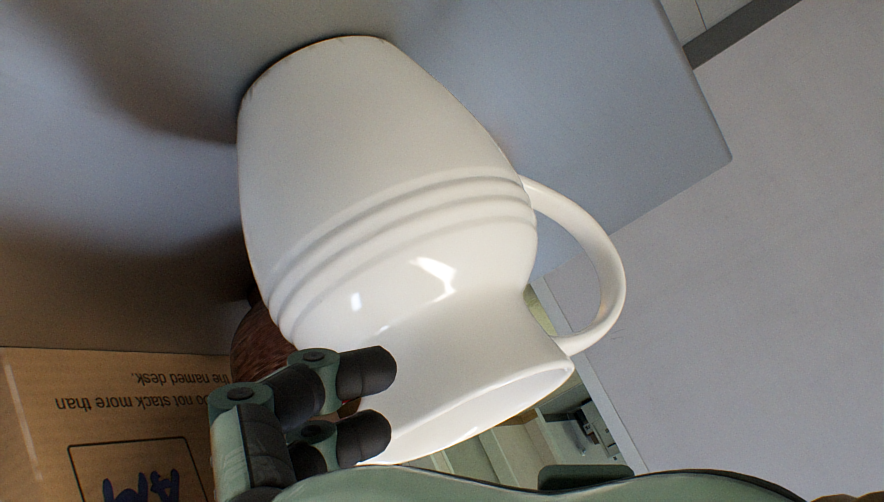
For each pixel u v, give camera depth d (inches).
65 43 10.39
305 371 7.65
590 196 23.53
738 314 90.57
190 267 16.93
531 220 12.11
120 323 17.76
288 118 11.63
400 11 12.69
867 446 83.81
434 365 10.70
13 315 15.56
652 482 4.35
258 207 11.61
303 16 11.84
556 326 98.17
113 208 13.94
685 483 4.25
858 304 86.03
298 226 11.00
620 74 17.72
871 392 84.37
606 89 18.06
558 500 4.61
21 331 16.22
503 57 15.11
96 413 17.39
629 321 95.16
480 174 11.35
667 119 21.04
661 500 4.20
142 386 18.90
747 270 90.87
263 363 17.18
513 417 288.30
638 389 93.63
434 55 14.10
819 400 86.16
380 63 12.12
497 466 261.76
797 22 92.63
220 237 16.38
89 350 18.19
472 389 10.41
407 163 10.95
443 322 10.94
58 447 16.17
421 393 10.58
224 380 21.37
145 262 15.97
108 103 11.67
